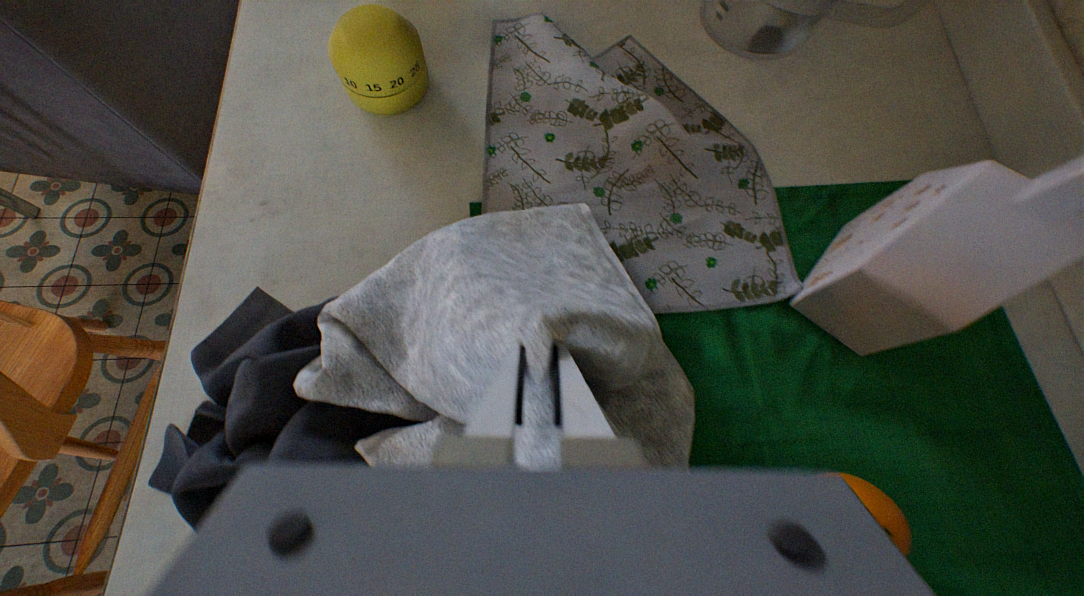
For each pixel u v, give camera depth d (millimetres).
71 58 672
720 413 292
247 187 337
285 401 257
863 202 343
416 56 327
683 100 369
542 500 78
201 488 240
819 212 339
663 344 268
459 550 70
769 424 291
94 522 849
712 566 68
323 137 352
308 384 250
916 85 380
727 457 284
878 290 253
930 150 360
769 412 293
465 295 190
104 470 1086
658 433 239
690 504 77
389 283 284
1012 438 292
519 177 343
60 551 1036
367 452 246
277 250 322
